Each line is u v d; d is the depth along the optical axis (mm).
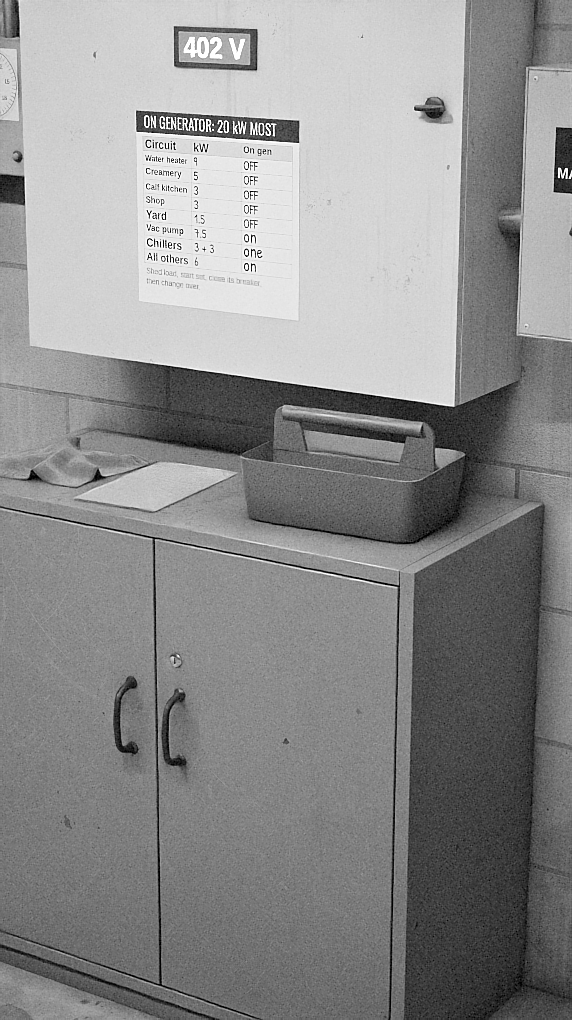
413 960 2964
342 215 2938
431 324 2900
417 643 2814
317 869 2990
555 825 3246
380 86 2854
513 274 3010
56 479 3218
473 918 3127
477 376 2959
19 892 3349
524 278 2835
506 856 3201
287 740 2964
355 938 2982
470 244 2874
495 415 3128
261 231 3020
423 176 2850
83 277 3228
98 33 3099
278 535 2942
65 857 3271
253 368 3088
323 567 2854
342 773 2923
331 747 2922
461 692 2962
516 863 3240
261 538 2928
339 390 3275
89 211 3190
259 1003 3116
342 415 2986
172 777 3104
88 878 3254
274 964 3080
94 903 3260
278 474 2958
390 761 2871
